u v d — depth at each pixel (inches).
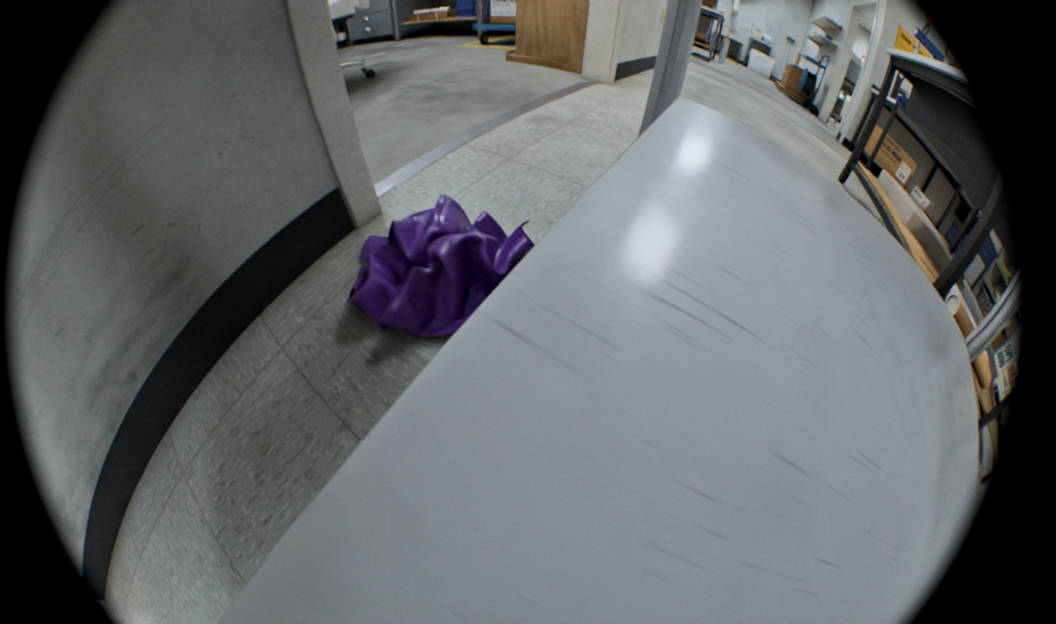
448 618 3.06
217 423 12.41
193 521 8.49
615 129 32.05
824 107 82.73
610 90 42.37
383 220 21.79
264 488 10.93
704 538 3.67
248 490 10.66
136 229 7.02
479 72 46.79
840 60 55.84
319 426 13.24
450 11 76.85
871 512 2.81
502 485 4.39
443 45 71.29
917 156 34.39
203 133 8.44
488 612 3.17
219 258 12.71
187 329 11.88
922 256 15.31
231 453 11.60
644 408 5.10
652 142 11.03
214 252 12.25
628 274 6.83
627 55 44.84
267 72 9.55
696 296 6.52
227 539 8.66
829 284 7.00
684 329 6.02
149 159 6.24
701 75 68.75
